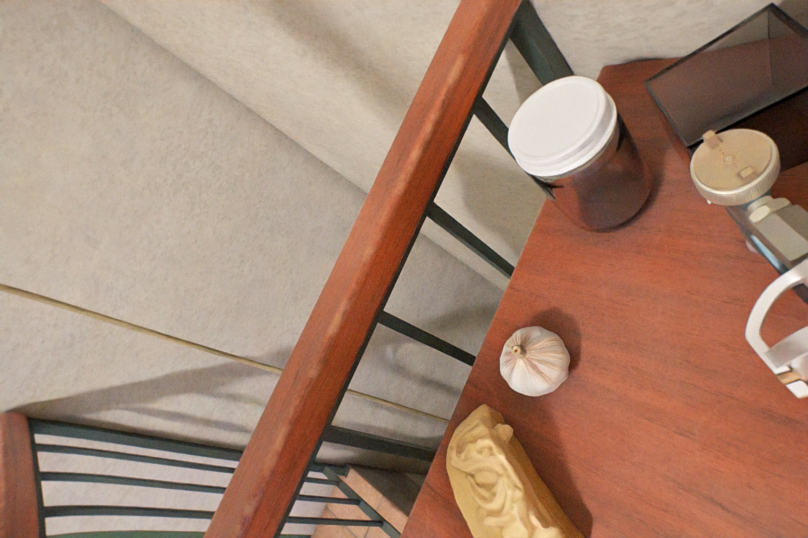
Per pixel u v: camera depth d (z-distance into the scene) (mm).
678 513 309
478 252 499
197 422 1214
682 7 397
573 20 458
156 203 1048
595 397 371
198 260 1132
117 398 1076
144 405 1119
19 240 904
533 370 371
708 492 304
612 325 384
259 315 1264
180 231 1093
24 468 794
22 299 925
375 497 1445
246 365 1270
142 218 1036
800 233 230
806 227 231
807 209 330
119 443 1073
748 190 235
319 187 1302
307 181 1275
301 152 1247
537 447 386
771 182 238
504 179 886
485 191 984
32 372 961
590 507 344
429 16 545
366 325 395
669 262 374
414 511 435
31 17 862
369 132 953
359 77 755
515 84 598
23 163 885
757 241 296
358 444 439
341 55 715
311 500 1229
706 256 358
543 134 343
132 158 999
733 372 319
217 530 370
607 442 353
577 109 331
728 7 385
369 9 580
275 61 832
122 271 1031
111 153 972
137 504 1154
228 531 361
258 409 1322
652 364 354
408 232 405
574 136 324
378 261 390
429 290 1674
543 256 450
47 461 1012
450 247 1611
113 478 896
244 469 377
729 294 338
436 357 1773
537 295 438
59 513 756
